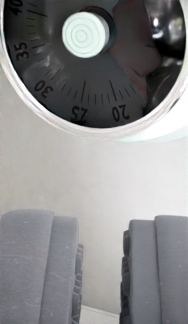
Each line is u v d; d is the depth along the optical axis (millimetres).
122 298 113
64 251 109
